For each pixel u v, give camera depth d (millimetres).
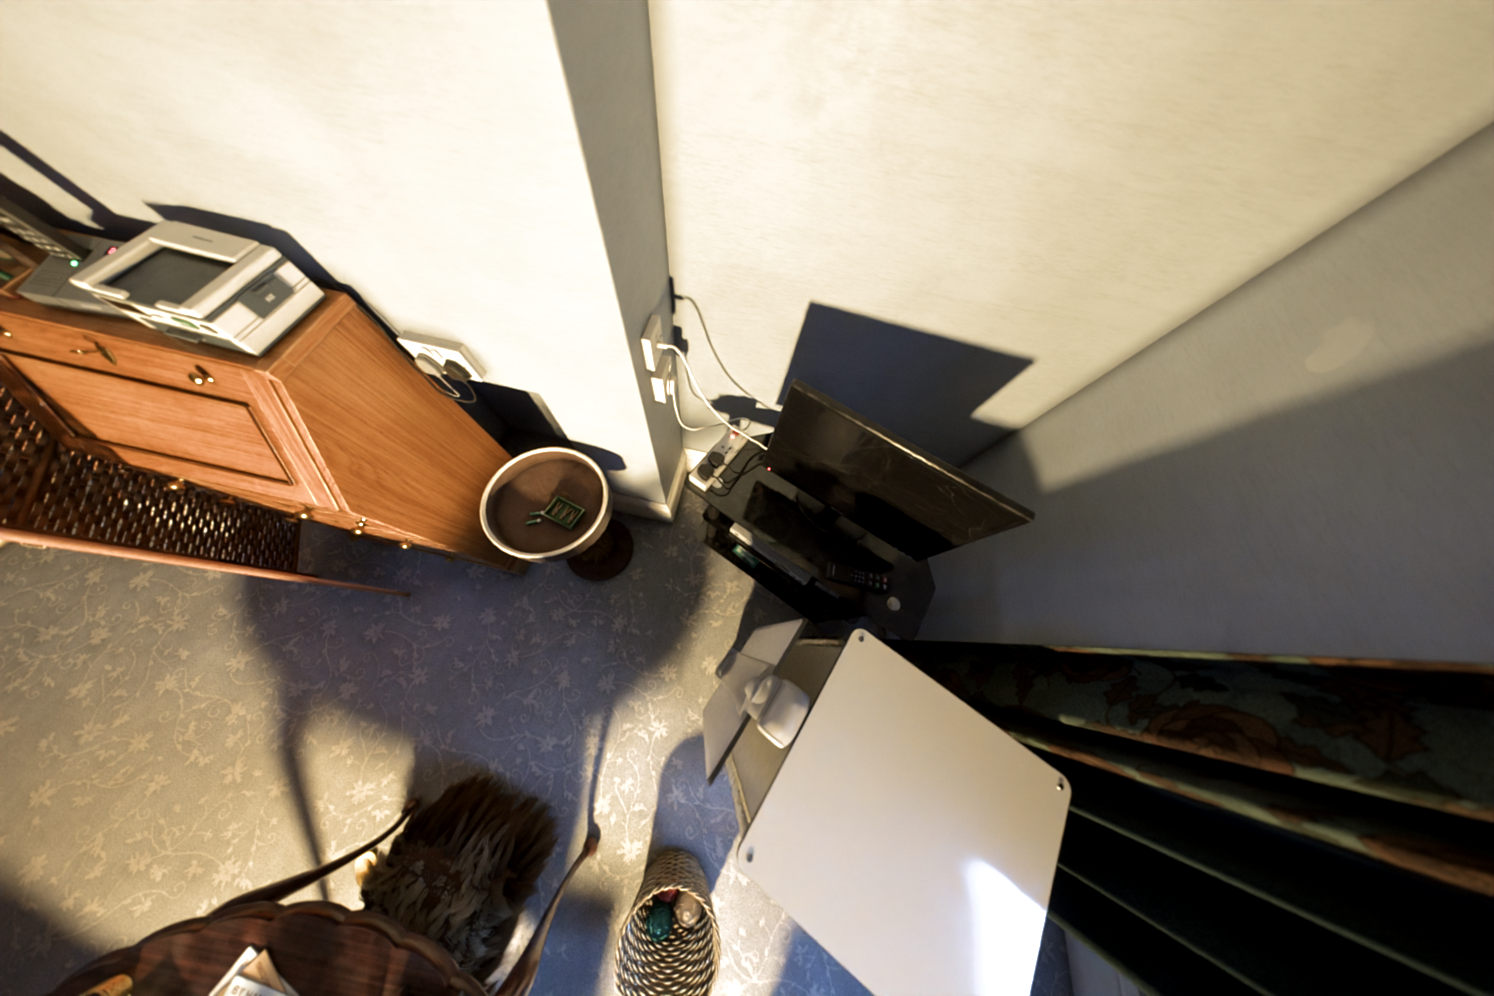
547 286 563
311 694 1209
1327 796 382
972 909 475
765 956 1057
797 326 859
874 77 478
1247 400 567
